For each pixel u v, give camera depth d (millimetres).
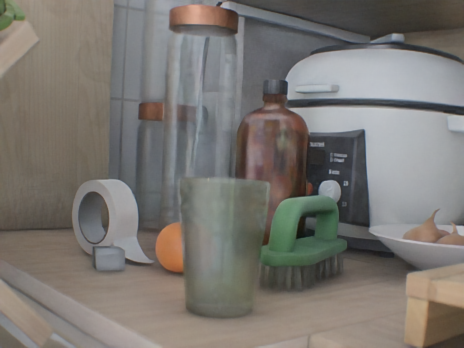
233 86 1036
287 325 506
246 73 1026
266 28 1047
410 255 692
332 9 972
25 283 636
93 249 762
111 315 504
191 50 1128
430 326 450
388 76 810
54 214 957
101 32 1002
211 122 1066
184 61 1144
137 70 1111
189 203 1129
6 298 457
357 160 810
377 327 508
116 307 530
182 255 673
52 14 945
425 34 1074
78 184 983
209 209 1084
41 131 940
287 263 615
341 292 635
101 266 700
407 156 809
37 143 937
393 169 814
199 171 1106
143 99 1124
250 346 447
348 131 832
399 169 813
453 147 832
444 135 821
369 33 1149
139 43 1110
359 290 647
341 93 840
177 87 1160
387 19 1013
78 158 982
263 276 646
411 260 703
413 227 835
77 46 975
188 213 1131
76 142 979
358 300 602
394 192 822
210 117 1068
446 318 465
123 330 476
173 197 1168
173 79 1162
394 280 705
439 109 920
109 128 1017
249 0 946
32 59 926
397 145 808
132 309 527
